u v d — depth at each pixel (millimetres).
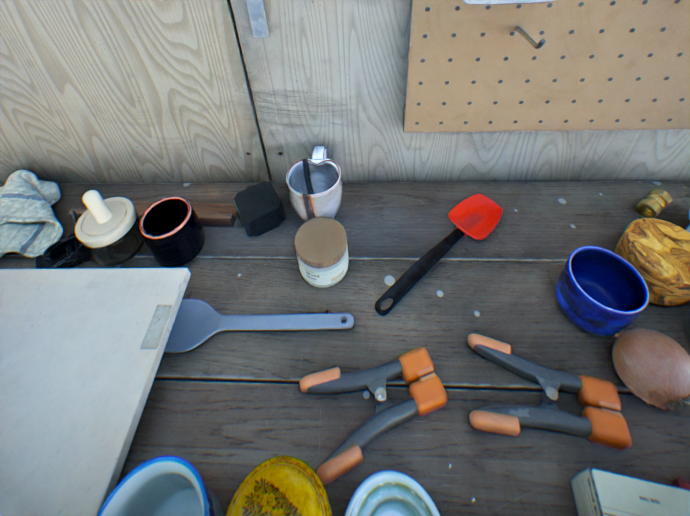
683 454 387
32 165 724
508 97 552
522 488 374
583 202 642
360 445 390
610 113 562
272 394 447
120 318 465
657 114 559
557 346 471
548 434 405
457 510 364
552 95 547
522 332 486
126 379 412
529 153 652
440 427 414
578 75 525
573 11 470
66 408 394
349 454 383
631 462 384
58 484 348
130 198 703
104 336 449
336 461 379
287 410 434
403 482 366
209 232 633
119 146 683
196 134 658
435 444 403
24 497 342
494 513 361
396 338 488
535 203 646
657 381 388
